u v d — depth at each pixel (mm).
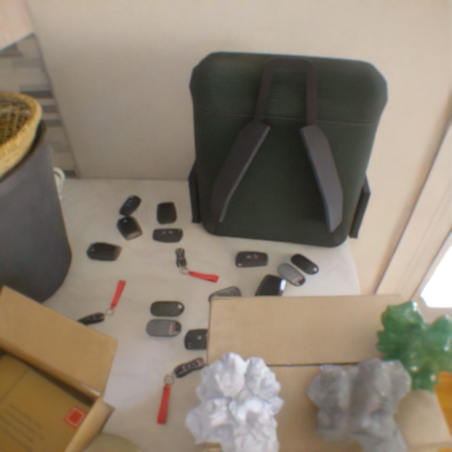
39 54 762
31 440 486
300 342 425
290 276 744
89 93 834
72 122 893
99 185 989
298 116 589
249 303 467
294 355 412
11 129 668
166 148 931
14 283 611
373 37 695
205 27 713
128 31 727
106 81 810
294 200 706
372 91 543
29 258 602
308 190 683
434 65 719
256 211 746
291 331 436
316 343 423
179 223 871
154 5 687
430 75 735
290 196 701
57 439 488
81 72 797
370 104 553
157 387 575
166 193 957
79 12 702
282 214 739
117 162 973
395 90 769
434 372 337
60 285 720
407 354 341
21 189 522
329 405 310
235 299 473
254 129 602
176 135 901
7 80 810
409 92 768
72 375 515
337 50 722
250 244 818
